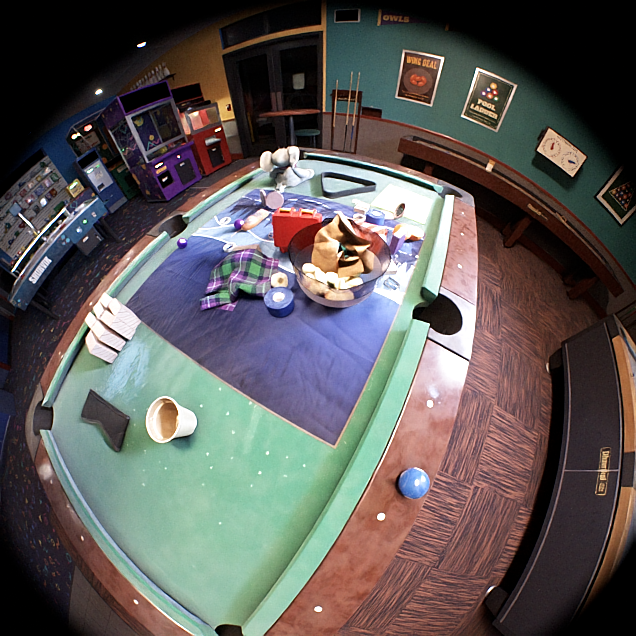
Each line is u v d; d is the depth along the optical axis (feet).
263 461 1.244
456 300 1.528
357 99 4.516
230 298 1.672
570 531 1.271
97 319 1.438
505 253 5.822
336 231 1.421
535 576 1.300
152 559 0.901
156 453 1.235
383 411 1.220
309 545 0.933
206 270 1.871
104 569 0.674
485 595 1.997
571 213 3.371
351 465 1.112
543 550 1.551
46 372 1.334
